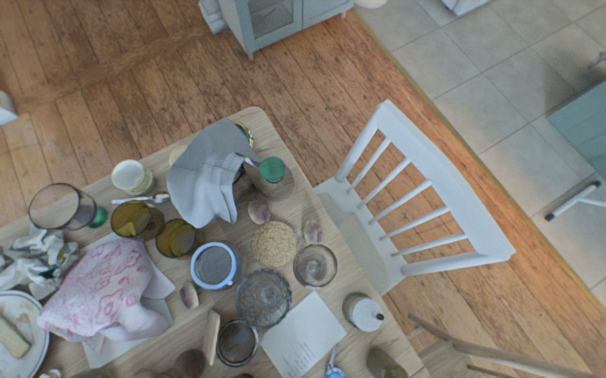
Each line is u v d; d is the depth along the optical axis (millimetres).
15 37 1697
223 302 580
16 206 1384
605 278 1337
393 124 596
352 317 503
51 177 1433
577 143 1515
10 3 1777
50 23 1734
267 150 686
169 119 1548
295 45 1721
